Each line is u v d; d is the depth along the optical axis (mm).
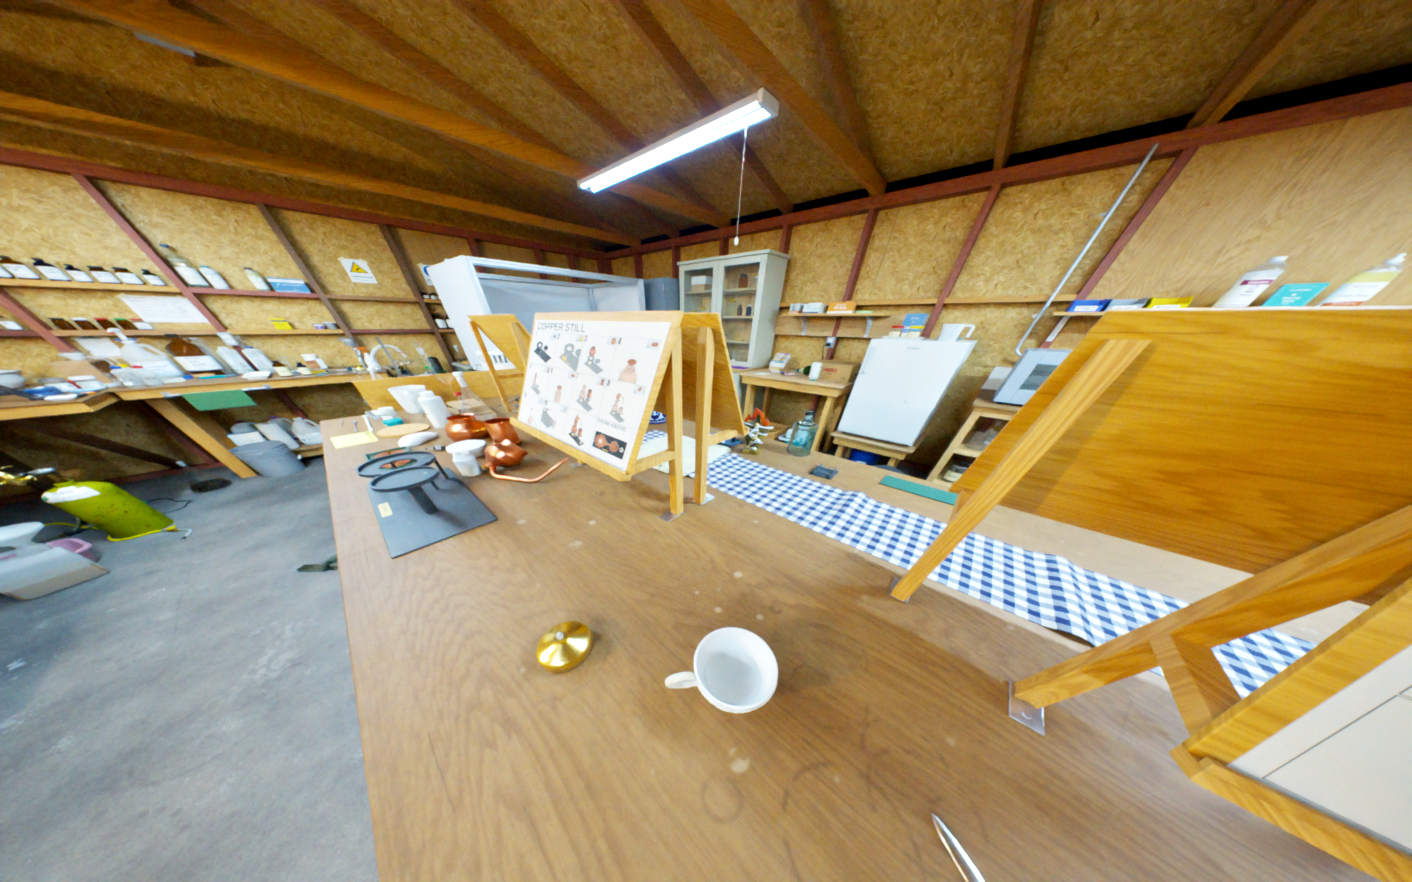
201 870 646
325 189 2190
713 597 467
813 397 2867
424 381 1419
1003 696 347
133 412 2065
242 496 1982
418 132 2138
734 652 369
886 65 1250
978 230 1690
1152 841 250
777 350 2875
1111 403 268
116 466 2111
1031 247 1652
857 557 551
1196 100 1196
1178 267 1368
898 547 576
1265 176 1170
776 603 458
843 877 232
